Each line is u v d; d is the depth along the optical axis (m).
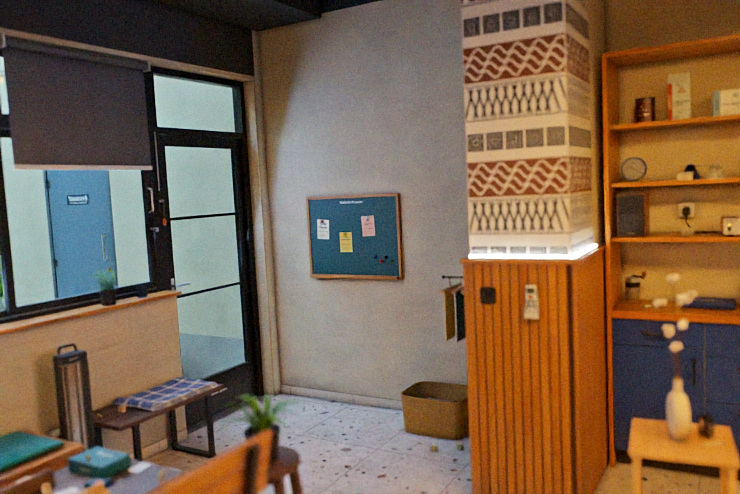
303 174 5.000
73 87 3.719
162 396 3.888
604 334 3.606
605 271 3.637
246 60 4.959
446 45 4.313
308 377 5.172
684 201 3.679
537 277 3.098
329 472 3.772
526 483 3.218
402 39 4.469
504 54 3.089
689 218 3.675
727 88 3.518
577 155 3.151
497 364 3.232
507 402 3.226
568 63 2.990
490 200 3.196
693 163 3.637
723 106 3.317
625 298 3.891
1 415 3.317
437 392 4.549
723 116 3.285
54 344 3.573
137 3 4.066
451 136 4.360
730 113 3.307
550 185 3.041
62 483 2.737
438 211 4.462
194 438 4.415
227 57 4.776
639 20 3.715
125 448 3.983
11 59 3.405
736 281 3.588
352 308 4.896
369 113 4.656
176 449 4.211
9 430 3.353
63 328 3.621
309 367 5.157
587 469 3.207
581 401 3.090
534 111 3.044
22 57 3.457
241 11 4.509
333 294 4.971
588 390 3.230
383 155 4.633
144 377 4.110
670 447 2.550
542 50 2.998
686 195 3.671
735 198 3.551
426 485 3.546
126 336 3.991
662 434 2.682
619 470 3.608
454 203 4.397
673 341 3.445
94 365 3.793
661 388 3.499
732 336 3.304
